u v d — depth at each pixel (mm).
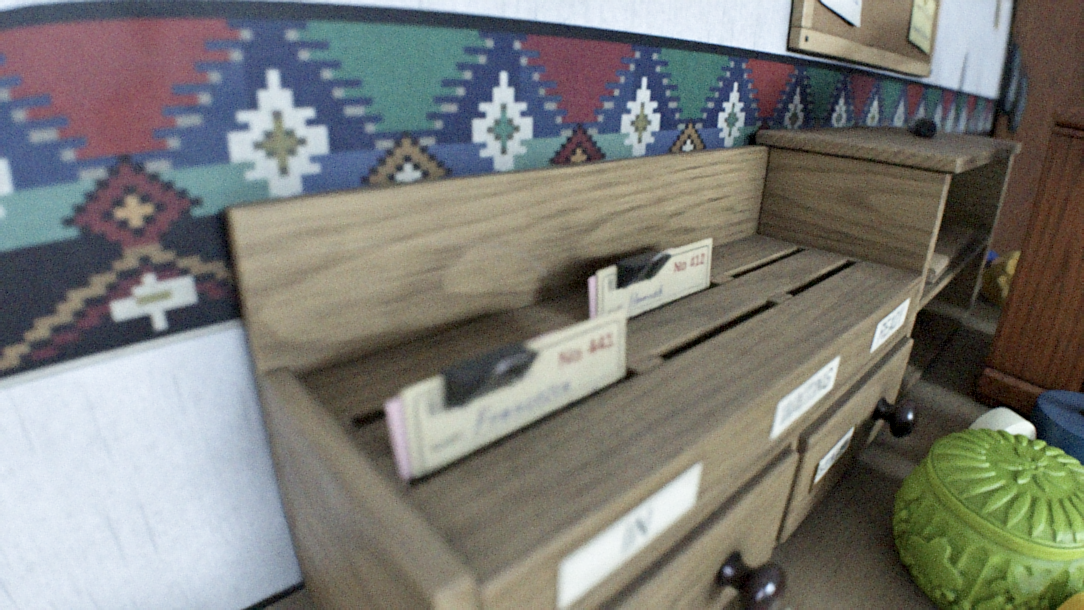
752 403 217
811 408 272
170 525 228
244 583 261
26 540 186
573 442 191
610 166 319
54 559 196
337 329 234
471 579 129
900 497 293
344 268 228
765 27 427
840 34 501
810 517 332
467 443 188
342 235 223
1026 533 224
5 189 157
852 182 397
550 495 166
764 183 452
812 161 416
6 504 179
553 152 316
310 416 189
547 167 296
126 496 212
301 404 196
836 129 507
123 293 193
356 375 230
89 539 205
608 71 326
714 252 410
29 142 159
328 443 175
